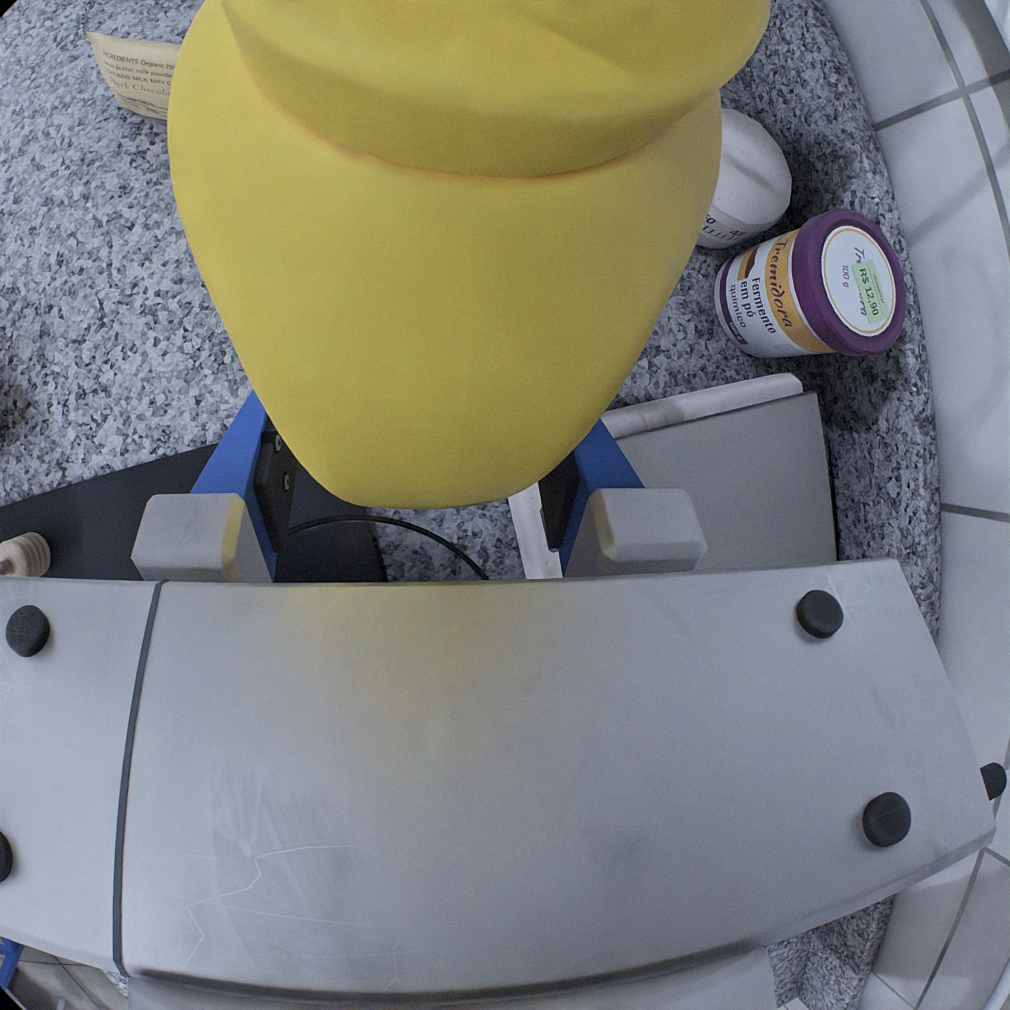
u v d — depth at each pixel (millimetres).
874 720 58
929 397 253
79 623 54
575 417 64
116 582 59
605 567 79
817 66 230
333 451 62
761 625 65
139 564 67
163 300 223
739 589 68
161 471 230
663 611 65
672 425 258
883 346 228
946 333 239
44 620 52
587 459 91
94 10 183
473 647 60
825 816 51
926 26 172
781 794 52
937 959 264
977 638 252
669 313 285
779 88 262
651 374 286
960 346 233
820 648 64
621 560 77
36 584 56
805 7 215
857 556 314
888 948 319
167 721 50
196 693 53
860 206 245
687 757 55
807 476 280
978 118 173
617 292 54
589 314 54
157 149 211
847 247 220
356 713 54
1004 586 232
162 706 51
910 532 270
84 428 220
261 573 84
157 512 71
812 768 54
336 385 54
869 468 292
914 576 271
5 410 206
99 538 224
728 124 238
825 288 218
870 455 289
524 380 57
